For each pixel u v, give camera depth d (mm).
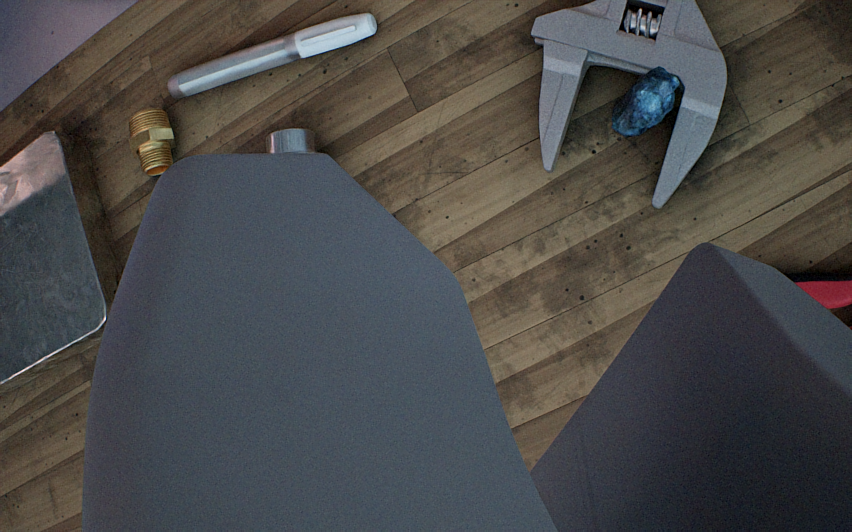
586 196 414
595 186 413
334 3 458
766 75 387
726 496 83
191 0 489
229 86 477
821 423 73
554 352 417
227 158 72
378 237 66
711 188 395
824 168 377
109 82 506
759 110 388
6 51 1649
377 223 68
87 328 504
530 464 420
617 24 394
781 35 384
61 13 1599
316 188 71
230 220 62
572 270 416
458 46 436
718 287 93
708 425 87
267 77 470
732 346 87
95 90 510
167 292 51
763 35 387
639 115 375
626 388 108
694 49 382
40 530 520
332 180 74
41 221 519
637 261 406
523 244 423
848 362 77
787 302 87
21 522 526
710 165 395
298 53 451
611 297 409
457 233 434
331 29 441
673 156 387
